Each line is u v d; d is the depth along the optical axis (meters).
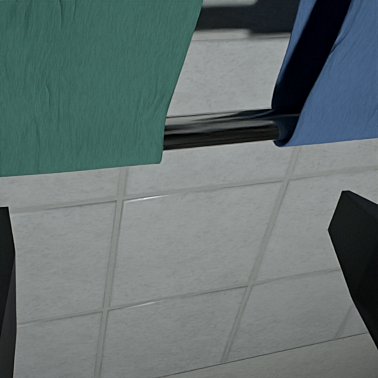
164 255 0.706
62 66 0.393
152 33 0.400
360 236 0.134
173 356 0.851
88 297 0.713
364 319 0.136
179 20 0.395
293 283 0.825
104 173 0.600
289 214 0.728
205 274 0.753
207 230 0.701
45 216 0.612
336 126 0.499
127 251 0.682
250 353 0.910
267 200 0.700
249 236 0.732
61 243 0.643
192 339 0.838
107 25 0.390
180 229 0.686
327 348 0.977
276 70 0.582
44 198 0.597
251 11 0.532
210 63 0.554
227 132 0.484
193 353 0.862
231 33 0.543
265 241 0.750
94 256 0.671
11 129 0.409
